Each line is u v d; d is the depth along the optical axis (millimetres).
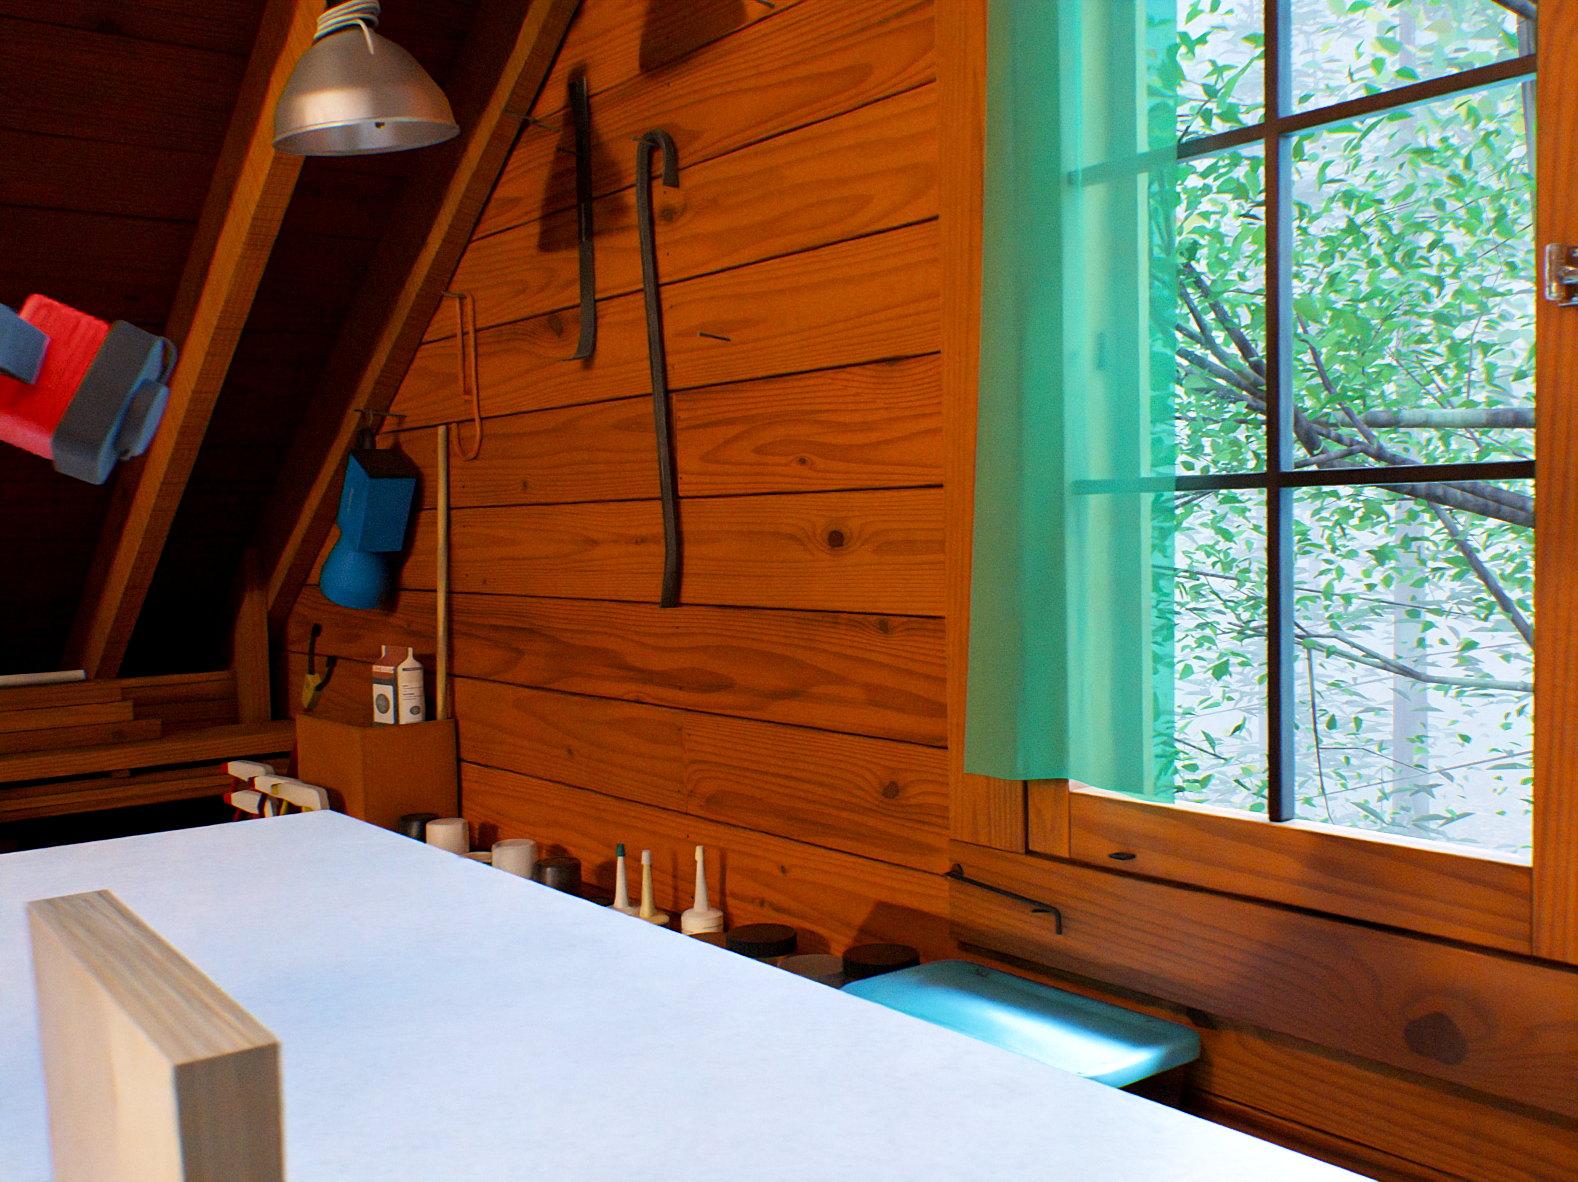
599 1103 566
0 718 2682
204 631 3353
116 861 1006
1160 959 1377
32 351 580
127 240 2348
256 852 1024
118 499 2822
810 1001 680
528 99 2191
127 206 2293
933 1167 504
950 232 1534
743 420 1858
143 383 604
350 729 2453
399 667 2491
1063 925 1468
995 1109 551
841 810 1753
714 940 1829
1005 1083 576
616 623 2117
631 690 2096
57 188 2218
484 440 2398
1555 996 1097
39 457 2684
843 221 1690
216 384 2451
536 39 2106
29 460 2680
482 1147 529
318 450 2815
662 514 2011
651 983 712
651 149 1974
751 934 1740
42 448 596
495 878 932
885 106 1626
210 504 2980
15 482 2717
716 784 1949
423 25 2217
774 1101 564
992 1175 496
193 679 3088
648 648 2056
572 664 2220
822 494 1750
